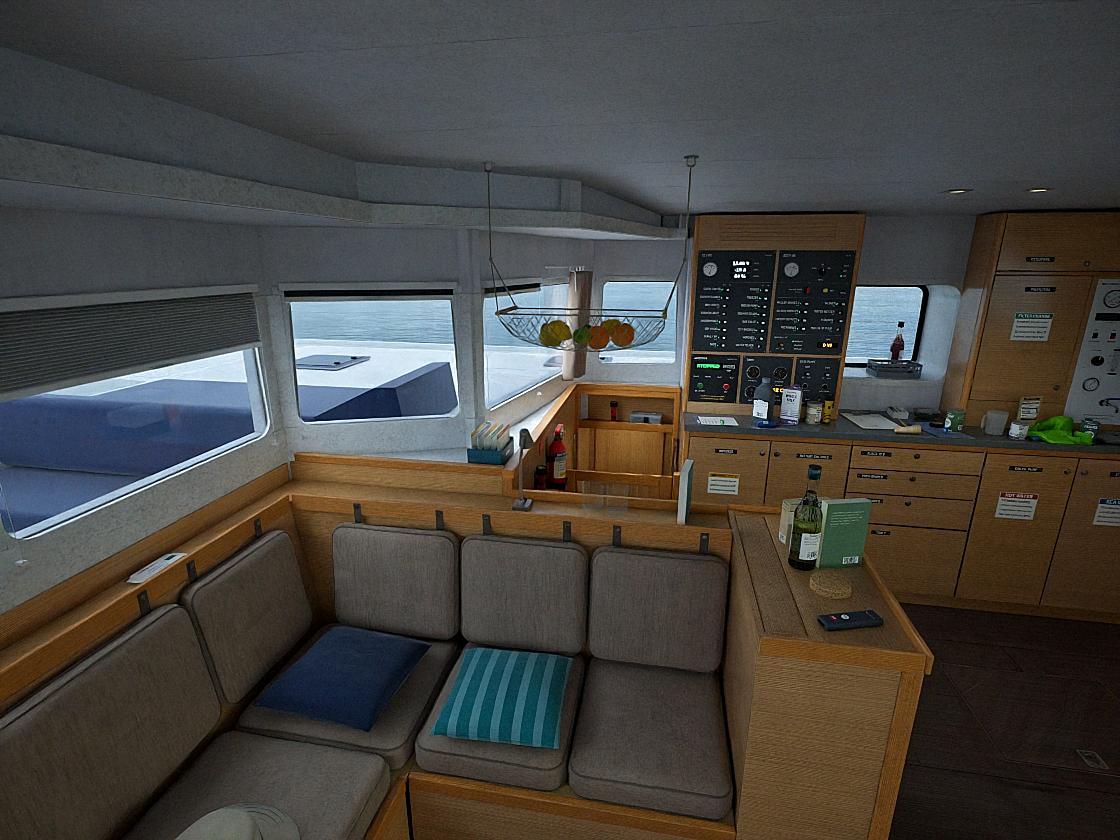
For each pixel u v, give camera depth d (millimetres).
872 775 1340
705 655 1823
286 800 1438
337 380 3809
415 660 1851
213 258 1853
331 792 1463
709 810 1478
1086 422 2688
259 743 1611
